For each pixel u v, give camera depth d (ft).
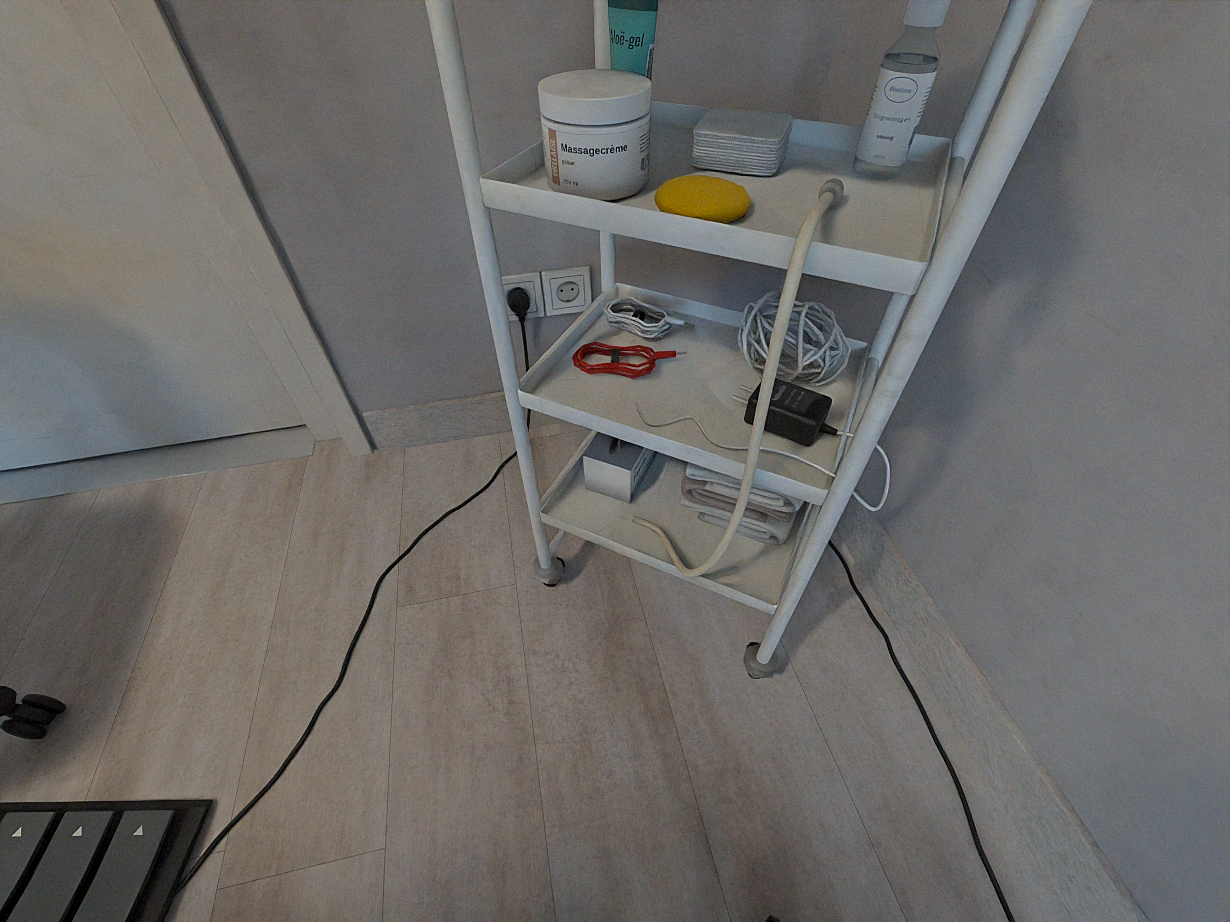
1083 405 1.668
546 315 3.173
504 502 3.330
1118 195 1.475
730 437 1.805
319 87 2.210
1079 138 1.547
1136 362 1.502
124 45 2.110
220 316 3.114
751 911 2.012
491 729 2.452
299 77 2.173
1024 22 1.288
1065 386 1.714
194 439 3.670
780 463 1.724
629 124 1.288
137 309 2.987
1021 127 0.852
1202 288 1.329
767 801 2.250
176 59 2.021
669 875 2.088
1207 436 1.370
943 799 2.245
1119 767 1.745
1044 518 1.865
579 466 2.646
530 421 3.719
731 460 1.647
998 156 0.886
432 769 2.345
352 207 2.558
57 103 2.308
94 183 2.538
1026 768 2.071
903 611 2.662
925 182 1.484
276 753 2.394
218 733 2.452
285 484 3.449
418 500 3.349
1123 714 1.704
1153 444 1.495
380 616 2.831
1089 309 1.602
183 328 3.117
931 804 2.234
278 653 2.702
